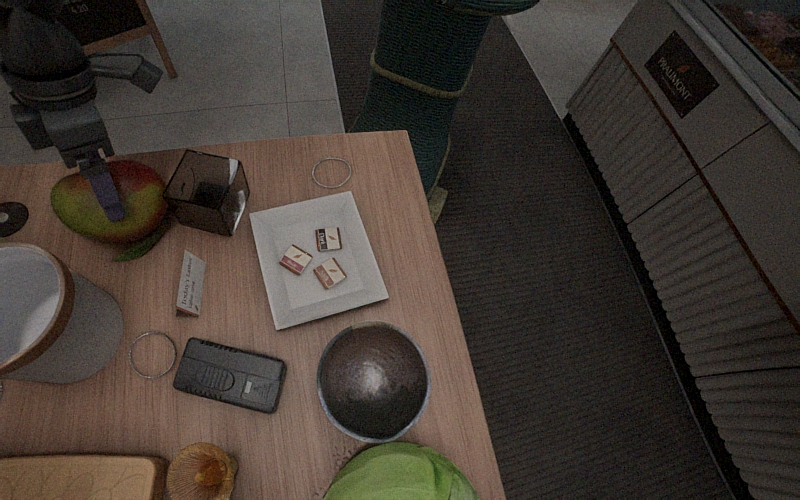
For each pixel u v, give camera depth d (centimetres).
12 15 25.6
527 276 147.9
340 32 195.1
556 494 113.9
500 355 132.3
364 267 51.6
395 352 45.0
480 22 81.4
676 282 133.9
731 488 122.5
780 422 103.2
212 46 177.2
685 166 124.9
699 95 114.6
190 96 161.2
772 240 100.0
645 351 141.6
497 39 215.4
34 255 35.0
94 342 37.9
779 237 98.3
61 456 33.6
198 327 45.6
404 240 55.5
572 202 168.4
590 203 170.1
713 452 127.1
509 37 218.7
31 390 39.0
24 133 32.1
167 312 45.6
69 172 51.5
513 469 115.8
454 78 96.3
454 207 156.4
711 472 124.1
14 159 134.4
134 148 145.2
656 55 127.4
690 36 114.6
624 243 162.4
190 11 187.2
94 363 39.5
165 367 42.8
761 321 105.2
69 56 29.4
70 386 39.9
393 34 90.4
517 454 118.1
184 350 41.2
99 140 33.8
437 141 116.0
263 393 41.0
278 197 55.3
